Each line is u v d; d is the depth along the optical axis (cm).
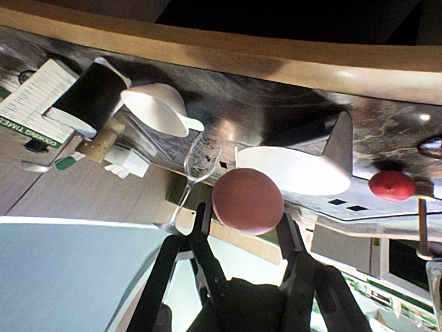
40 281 87.1
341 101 19.9
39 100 34.2
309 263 12.8
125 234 134.9
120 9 79.1
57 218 81.2
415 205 34.8
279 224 16.9
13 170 62.9
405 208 37.3
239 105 27.3
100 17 25.5
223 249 352.6
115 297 150.4
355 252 98.1
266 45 19.0
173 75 26.8
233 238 356.4
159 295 9.7
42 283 88.4
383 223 49.2
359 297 300.1
